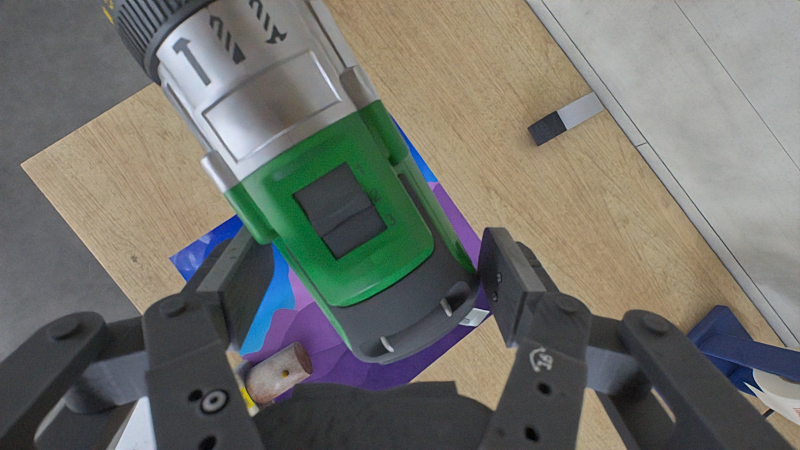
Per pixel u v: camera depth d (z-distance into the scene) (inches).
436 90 20.85
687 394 2.52
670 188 22.40
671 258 22.17
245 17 3.20
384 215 3.67
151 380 2.21
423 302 3.97
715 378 2.65
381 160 3.62
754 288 22.10
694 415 2.41
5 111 49.30
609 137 22.20
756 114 16.04
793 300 20.46
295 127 3.30
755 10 13.84
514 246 4.28
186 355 2.40
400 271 3.76
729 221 20.54
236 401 2.11
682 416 2.51
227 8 3.15
